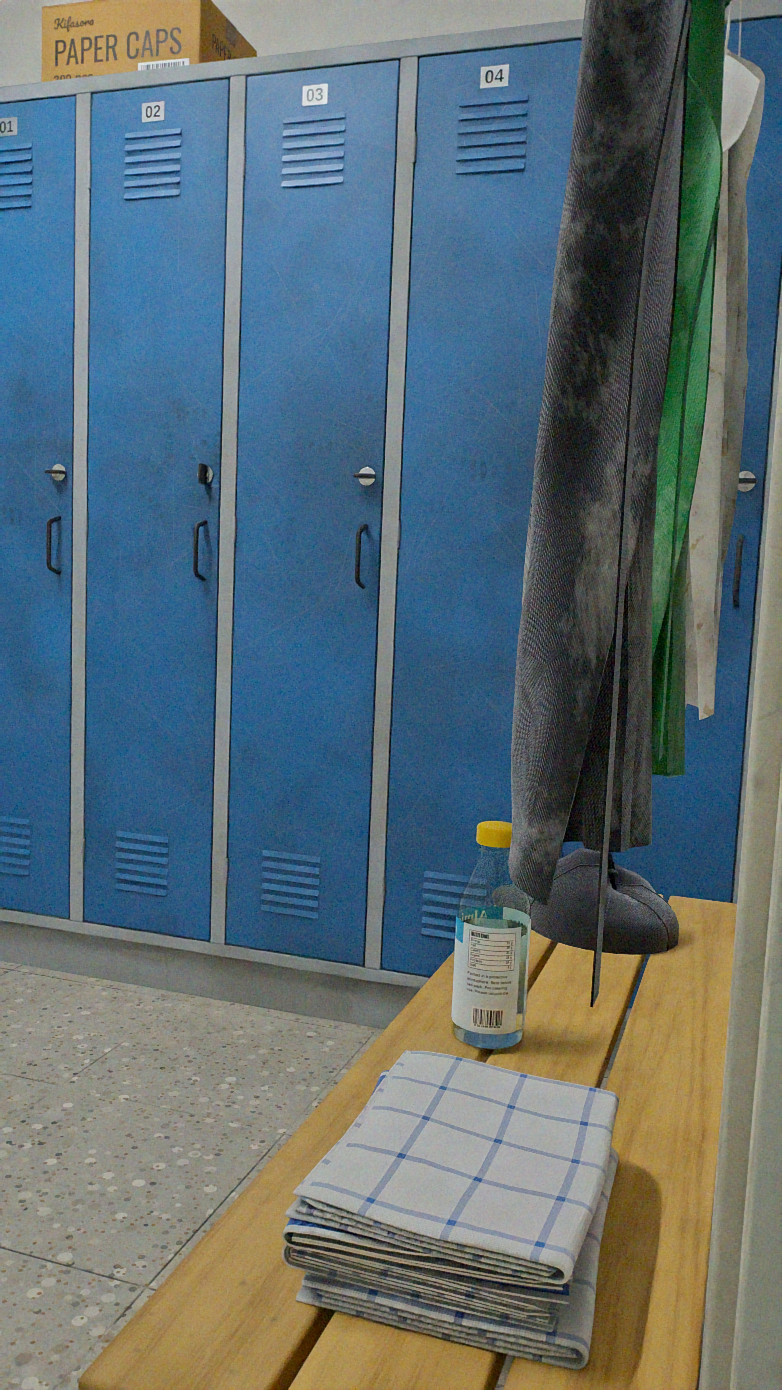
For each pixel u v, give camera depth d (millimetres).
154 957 2326
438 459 2008
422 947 2109
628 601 566
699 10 729
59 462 2262
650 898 1359
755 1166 271
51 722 2328
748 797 290
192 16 2211
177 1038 2095
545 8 2363
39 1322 1303
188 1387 593
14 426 2288
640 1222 762
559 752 565
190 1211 1538
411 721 2072
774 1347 274
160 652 2229
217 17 2276
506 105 1910
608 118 543
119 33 2259
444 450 2003
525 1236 634
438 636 2040
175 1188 1593
